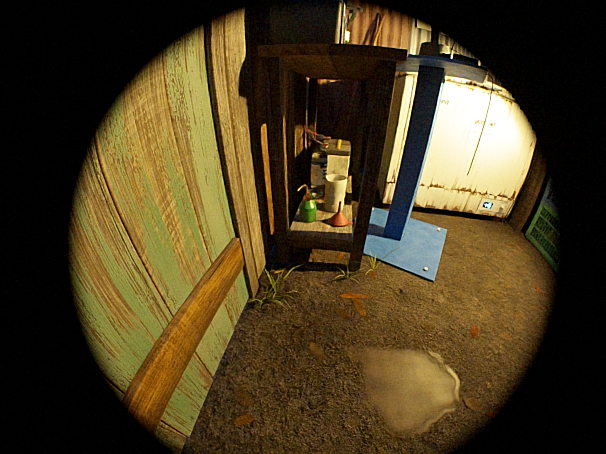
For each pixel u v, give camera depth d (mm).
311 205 944
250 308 802
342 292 881
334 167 1268
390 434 490
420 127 863
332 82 1613
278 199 823
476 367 624
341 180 1058
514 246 1197
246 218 698
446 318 784
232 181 546
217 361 581
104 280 246
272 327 741
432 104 794
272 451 456
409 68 860
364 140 1847
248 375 606
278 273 960
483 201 1347
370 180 734
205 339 513
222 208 542
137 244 299
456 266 1033
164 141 324
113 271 260
